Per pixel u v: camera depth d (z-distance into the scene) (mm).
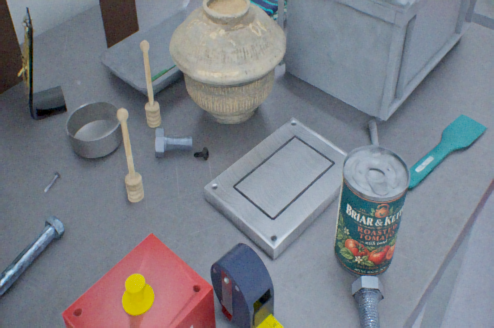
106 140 673
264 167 645
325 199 607
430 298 1156
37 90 796
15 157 692
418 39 726
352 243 528
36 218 617
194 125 731
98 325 453
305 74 791
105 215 618
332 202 625
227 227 602
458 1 809
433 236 587
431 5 718
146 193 642
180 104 765
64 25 932
